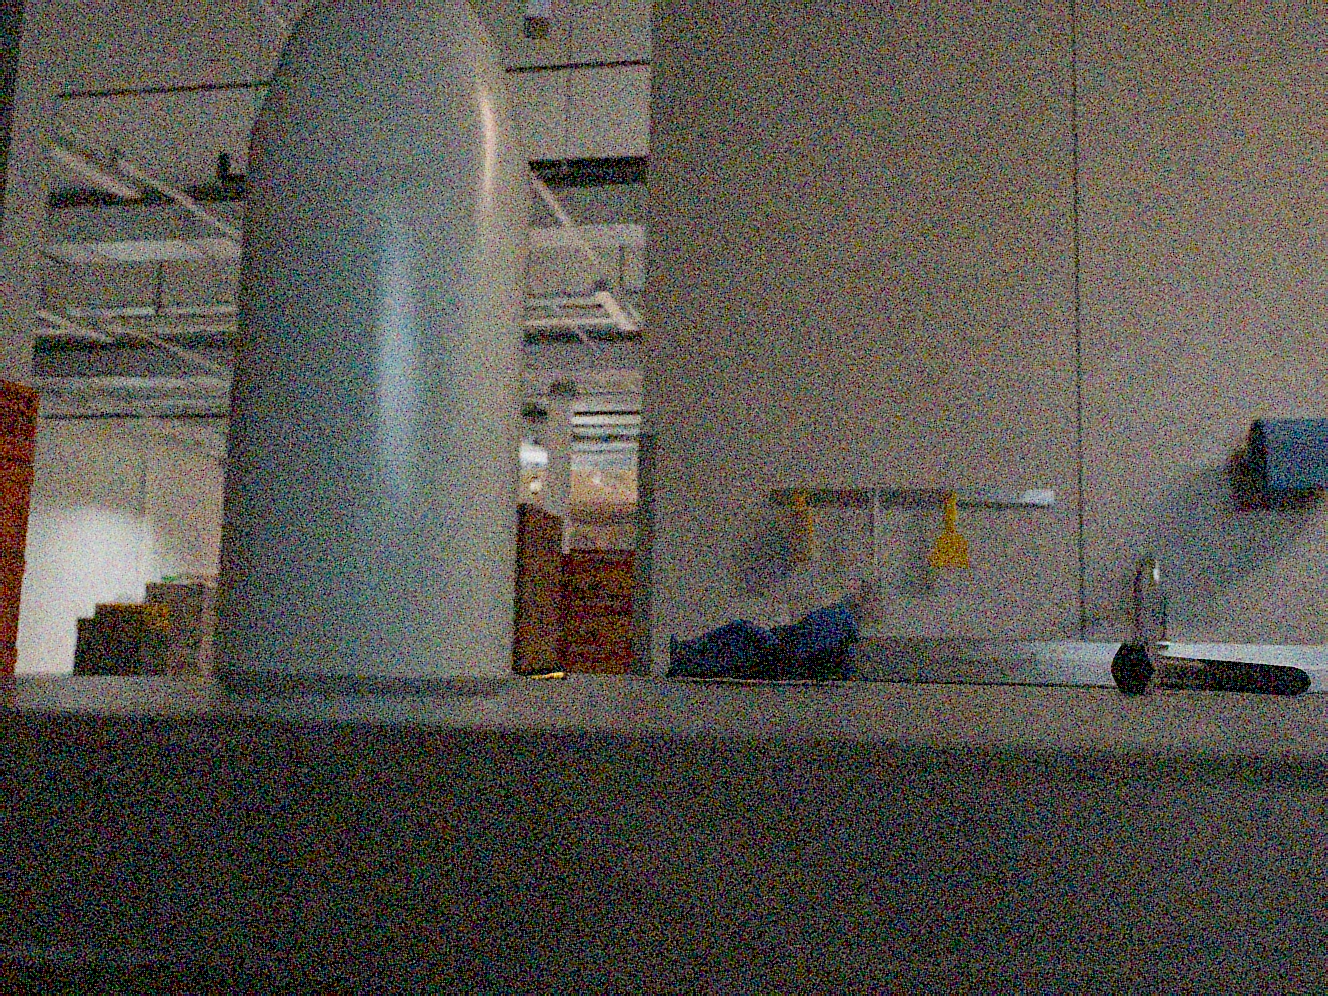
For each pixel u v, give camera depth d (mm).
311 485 319
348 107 332
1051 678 2780
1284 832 170
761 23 3758
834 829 180
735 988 179
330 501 319
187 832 196
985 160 3588
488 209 345
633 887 184
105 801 200
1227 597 3326
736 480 3593
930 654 3421
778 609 3526
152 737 200
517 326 357
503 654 345
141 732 201
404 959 188
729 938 180
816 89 3702
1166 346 3436
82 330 15274
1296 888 168
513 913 186
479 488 336
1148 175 3504
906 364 3552
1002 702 411
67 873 199
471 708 256
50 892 199
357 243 327
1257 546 3330
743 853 181
